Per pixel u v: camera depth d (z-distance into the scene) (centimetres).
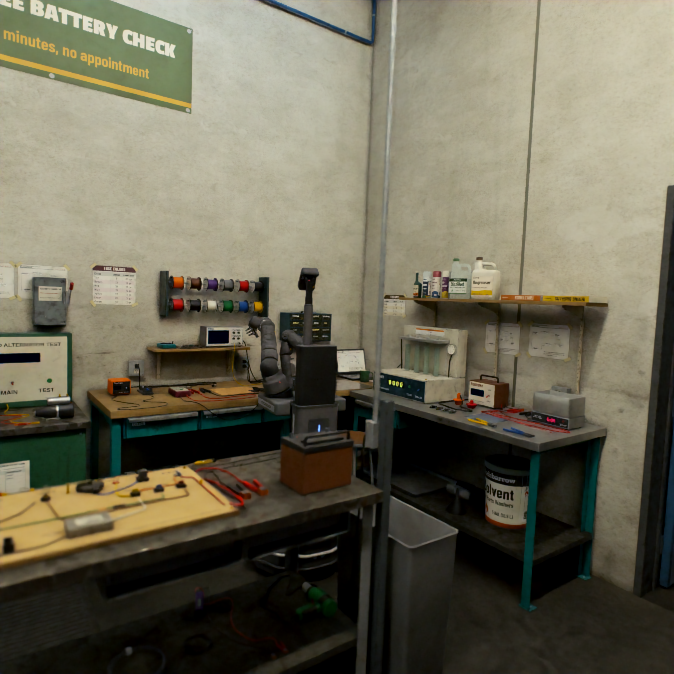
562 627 252.0
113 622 242.6
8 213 312.5
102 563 136.0
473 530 295.7
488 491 305.8
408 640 200.5
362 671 200.3
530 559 263.7
